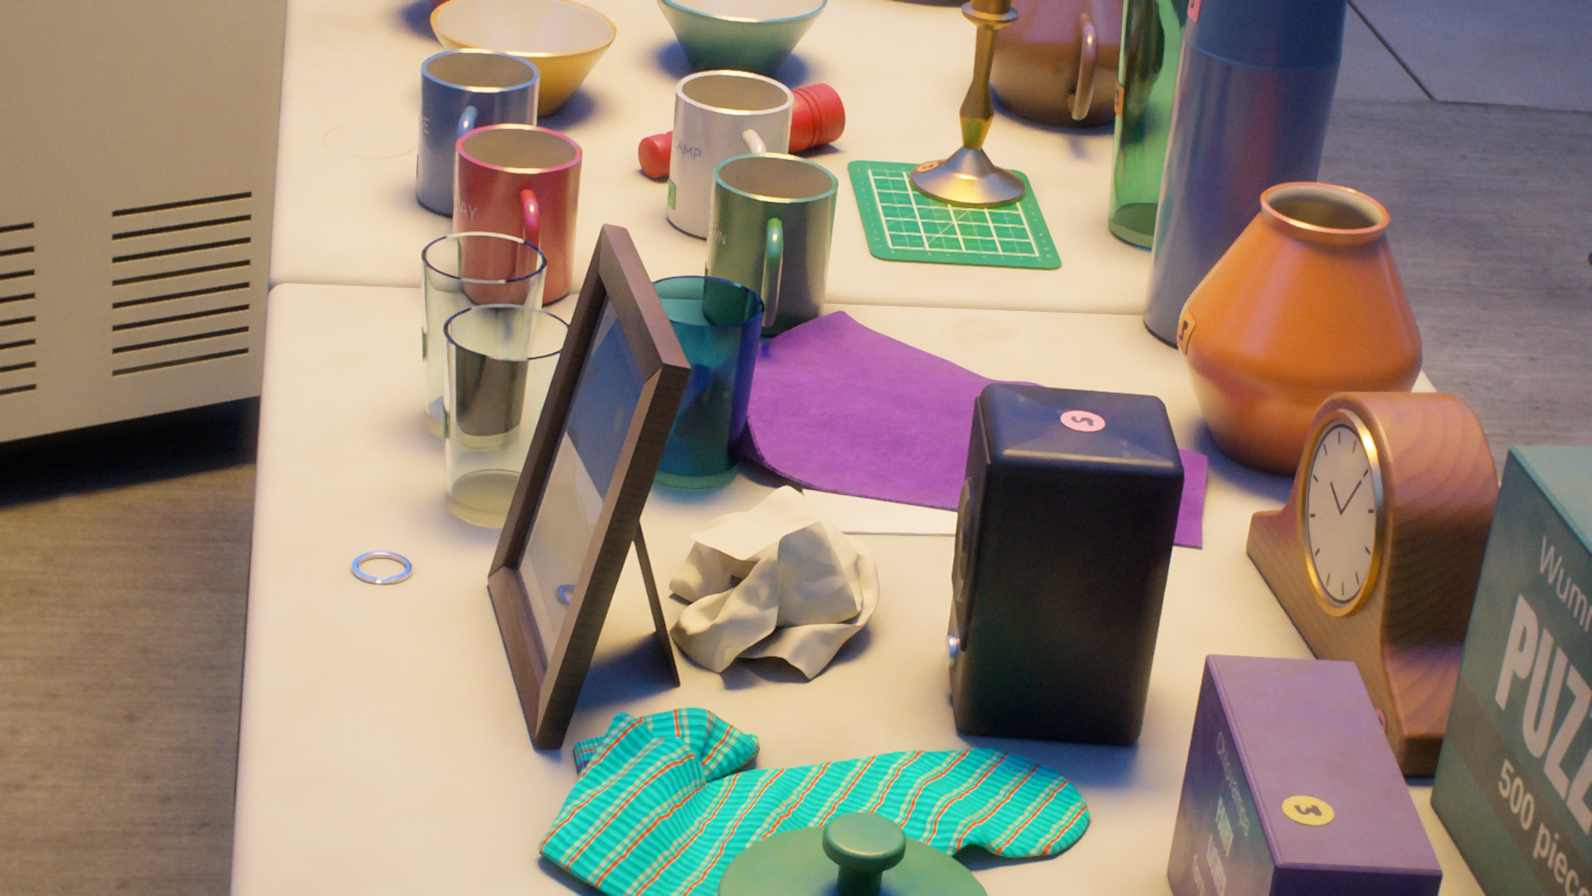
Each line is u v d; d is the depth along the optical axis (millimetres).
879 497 1774
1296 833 1284
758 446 1780
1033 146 2318
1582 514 1396
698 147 2068
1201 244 1972
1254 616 1699
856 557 1637
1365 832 1290
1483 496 1571
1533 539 1425
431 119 2064
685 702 1561
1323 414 1649
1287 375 1795
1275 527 1718
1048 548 1507
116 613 3025
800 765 1519
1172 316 2003
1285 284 1799
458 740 1509
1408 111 4717
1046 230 2165
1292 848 1274
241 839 1422
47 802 2726
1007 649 1532
